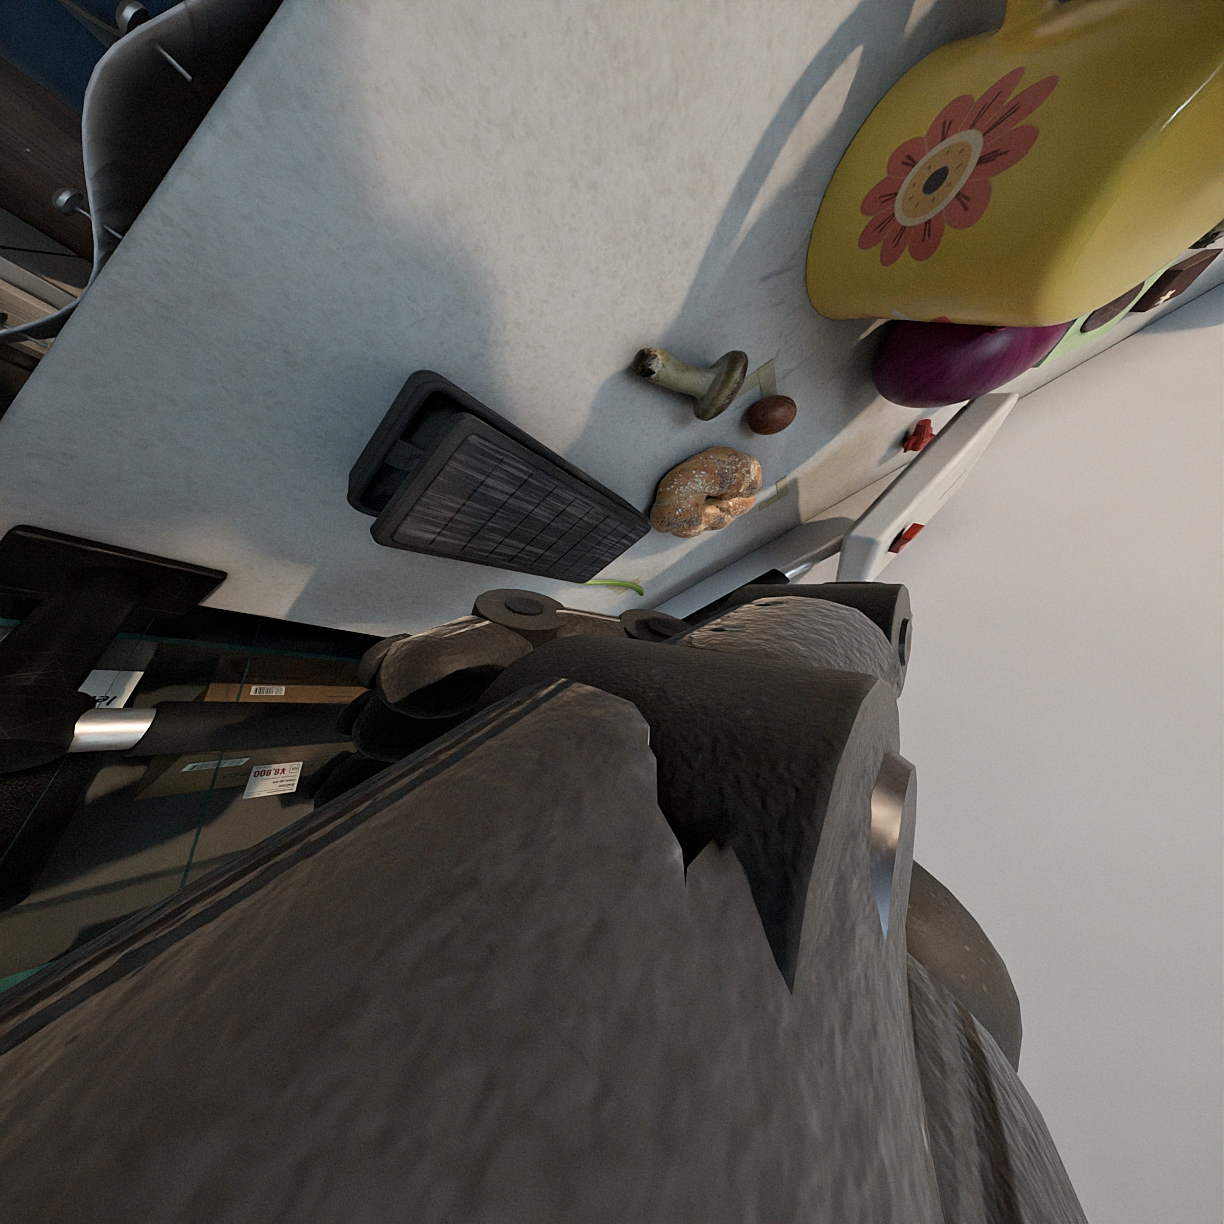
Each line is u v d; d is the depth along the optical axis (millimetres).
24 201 532
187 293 101
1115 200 91
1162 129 81
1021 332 163
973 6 110
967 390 186
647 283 140
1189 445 254
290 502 161
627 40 93
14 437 113
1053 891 207
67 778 253
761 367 191
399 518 124
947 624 278
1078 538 262
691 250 137
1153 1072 174
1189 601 226
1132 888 196
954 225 113
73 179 531
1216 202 103
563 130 102
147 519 145
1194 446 253
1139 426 271
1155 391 274
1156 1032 177
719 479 221
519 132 99
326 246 103
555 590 301
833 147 126
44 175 521
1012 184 100
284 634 445
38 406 109
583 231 121
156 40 78
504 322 134
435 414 149
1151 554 242
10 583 141
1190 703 211
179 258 96
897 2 104
